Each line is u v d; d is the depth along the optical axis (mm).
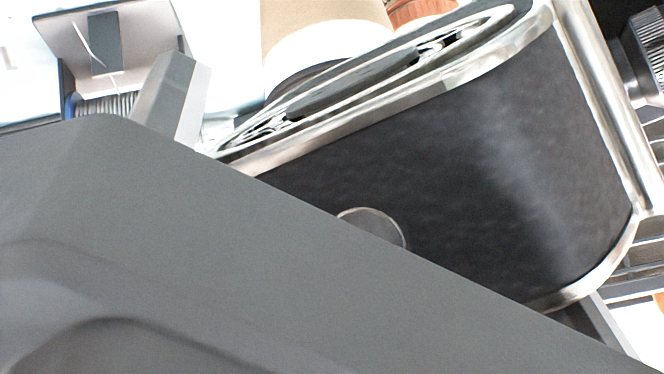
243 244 76
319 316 74
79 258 64
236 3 465
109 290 65
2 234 66
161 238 71
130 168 77
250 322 68
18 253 64
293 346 69
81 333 64
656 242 505
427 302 85
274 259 77
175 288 67
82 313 65
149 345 64
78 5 443
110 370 61
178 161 82
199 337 66
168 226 73
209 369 65
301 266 78
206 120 570
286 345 69
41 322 65
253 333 68
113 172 75
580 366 90
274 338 69
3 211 69
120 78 501
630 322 547
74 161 74
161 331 66
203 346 67
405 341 77
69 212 68
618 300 489
